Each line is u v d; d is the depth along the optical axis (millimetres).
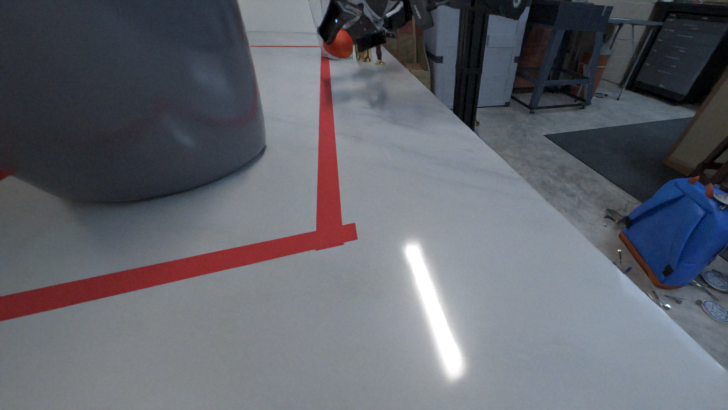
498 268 226
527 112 2782
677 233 1000
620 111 3022
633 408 153
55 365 151
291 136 391
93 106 190
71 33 166
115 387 145
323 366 159
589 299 208
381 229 253
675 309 1051
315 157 349
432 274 216
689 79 3132
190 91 228
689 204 996
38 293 182
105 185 231
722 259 1284
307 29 1192
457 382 157
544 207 297
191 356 159
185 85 223
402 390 152
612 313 199
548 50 2414
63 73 173
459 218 273
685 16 3053
